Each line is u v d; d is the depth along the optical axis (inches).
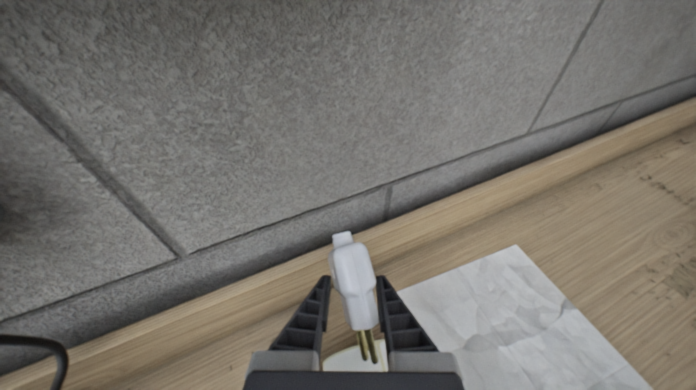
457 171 15.30
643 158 21.22
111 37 5.46
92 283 9.48
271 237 12.07
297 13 6.59
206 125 7.47
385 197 13.89
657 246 15.62
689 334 12.33
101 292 9.94
